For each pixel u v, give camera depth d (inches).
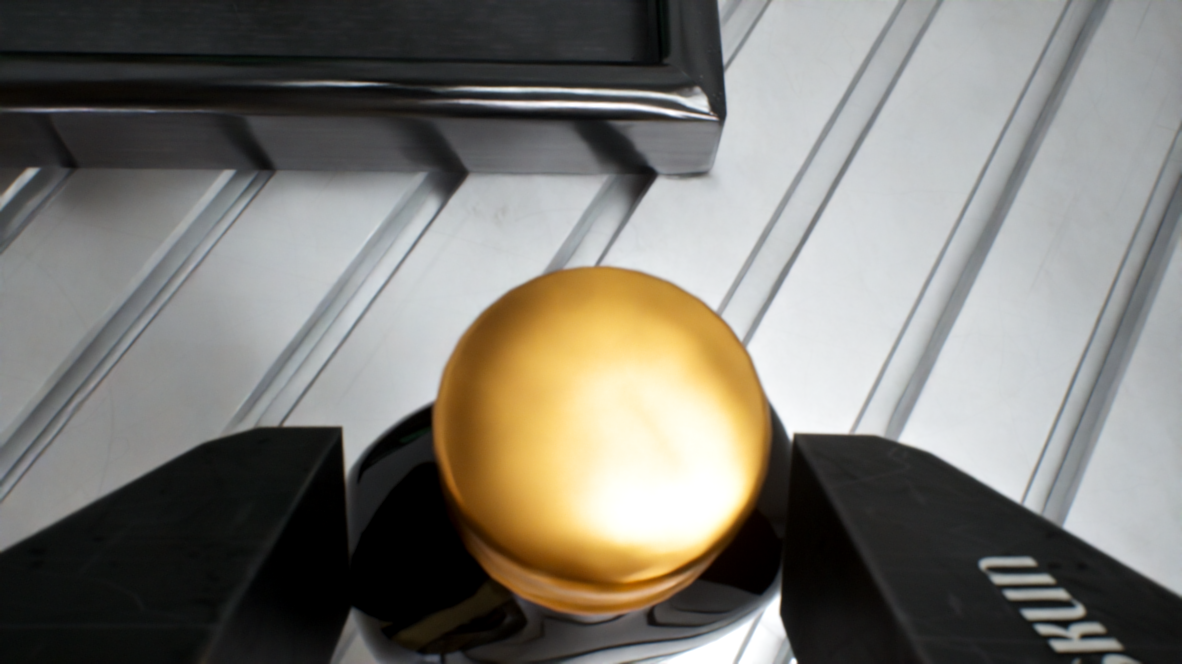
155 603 3.25
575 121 9.25
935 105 10.72
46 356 9.19
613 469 3.47
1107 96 10.87
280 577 3.75
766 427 3.58
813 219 10.19
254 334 9.37
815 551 4.30
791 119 10.56
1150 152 10.64
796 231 10.60
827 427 9.33
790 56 10.85
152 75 8.99
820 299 9.80
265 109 9.05
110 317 9.42
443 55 10.31
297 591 3.99
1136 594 3.42
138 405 9.07
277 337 9.37
